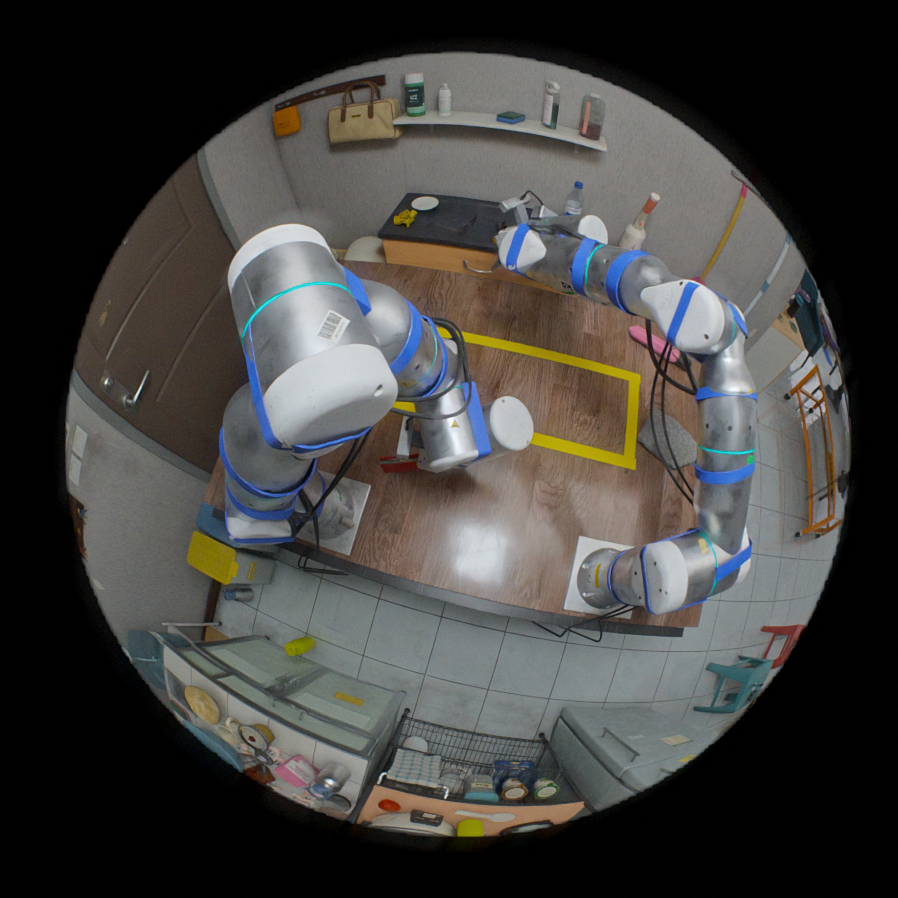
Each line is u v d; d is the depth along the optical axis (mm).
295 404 211
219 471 962
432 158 1146
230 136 708
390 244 1270
